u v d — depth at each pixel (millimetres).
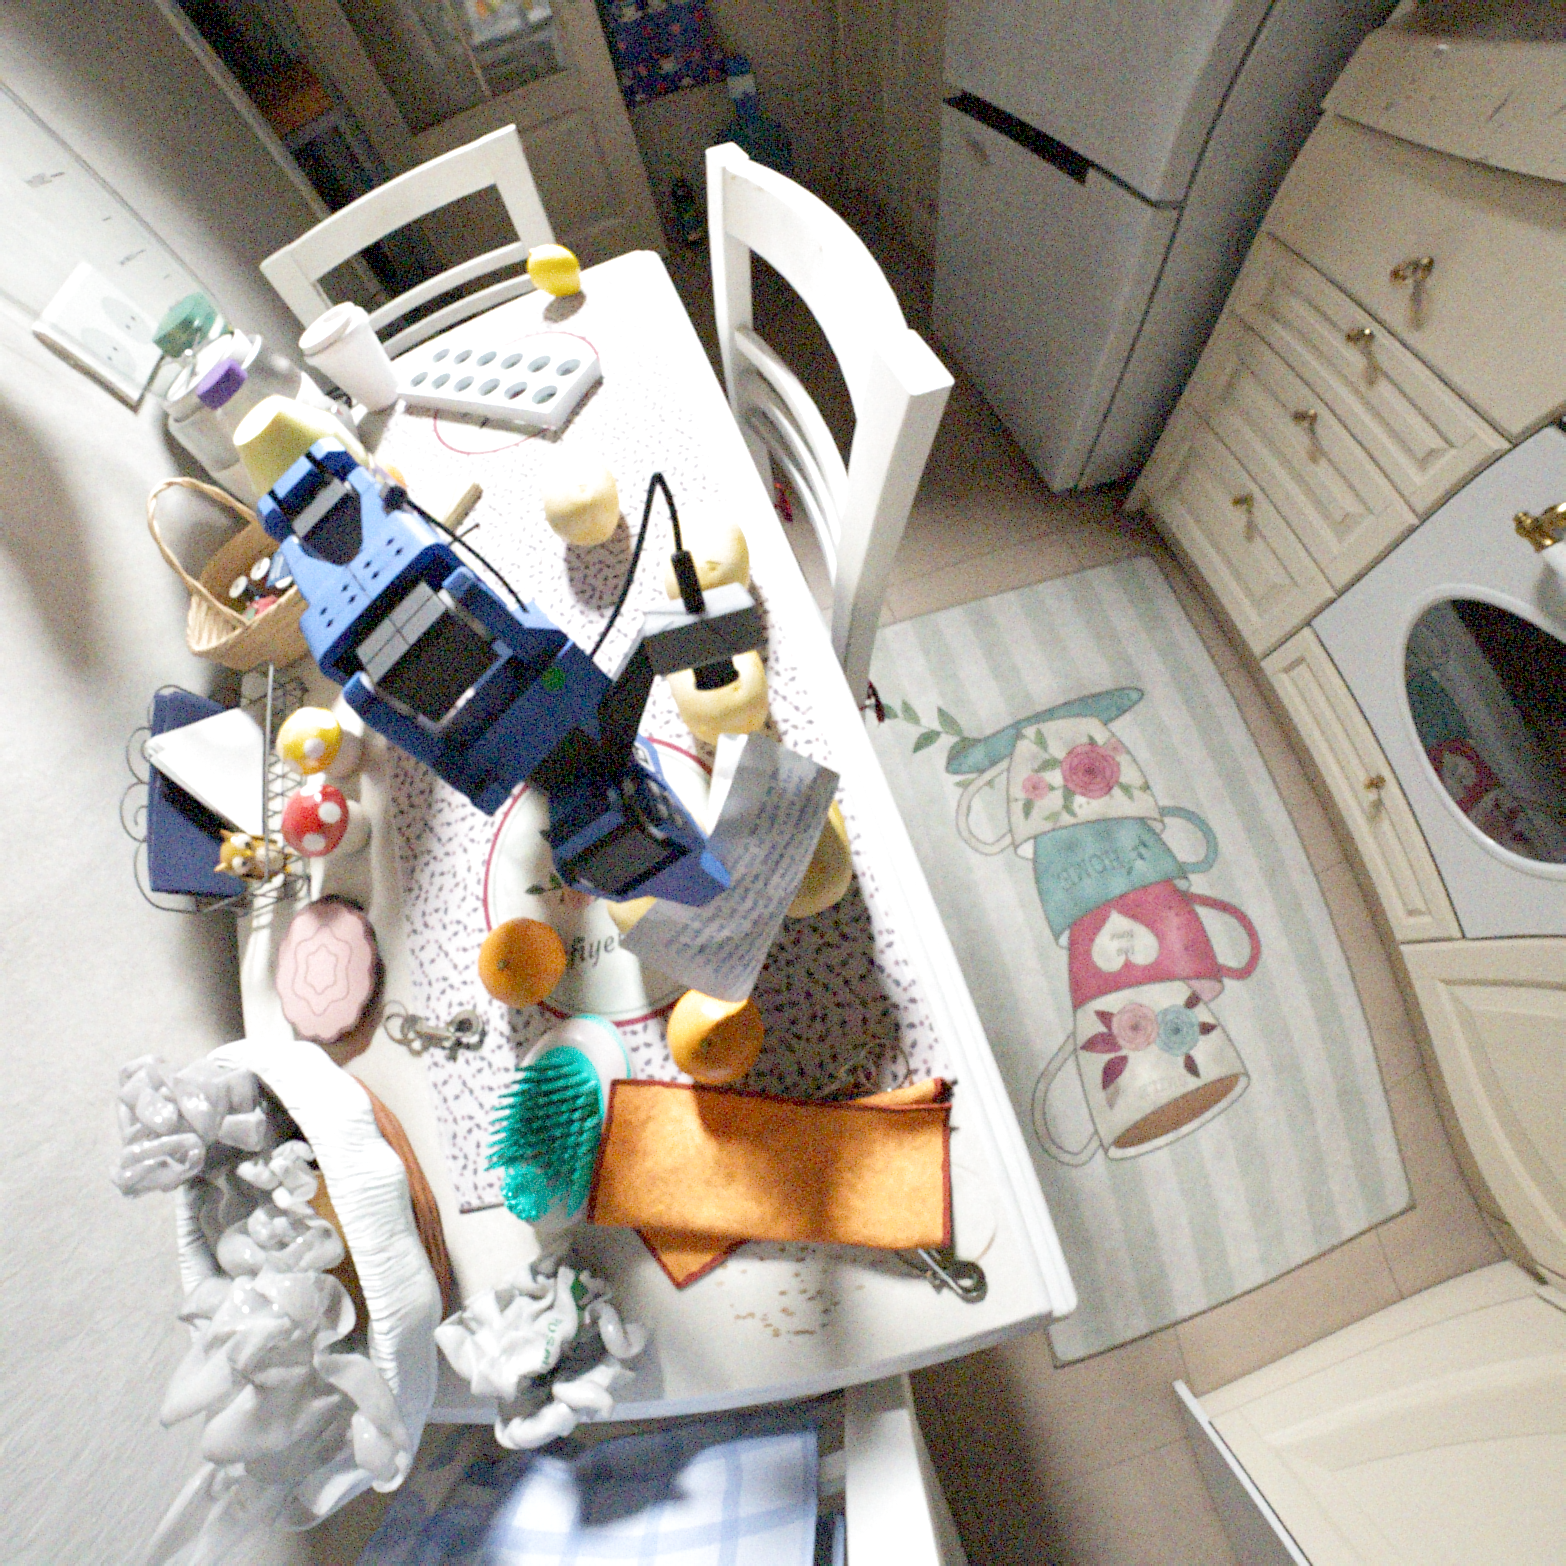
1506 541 475
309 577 191
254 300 653
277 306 713
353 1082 337
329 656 151
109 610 400
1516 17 378
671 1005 377
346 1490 220
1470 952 664
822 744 414
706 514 407
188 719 434
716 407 546
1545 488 425
